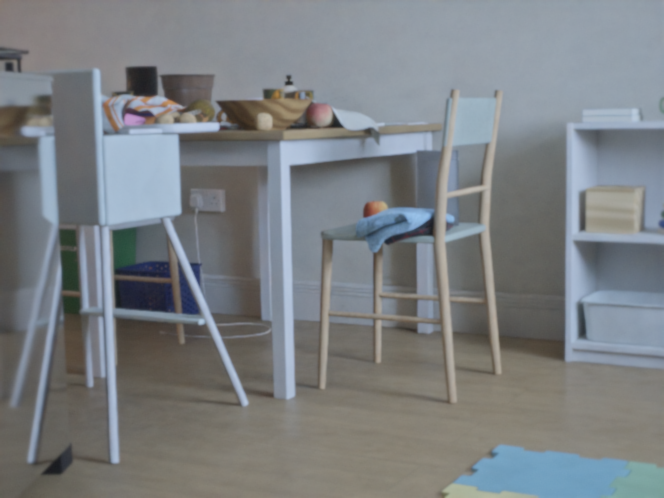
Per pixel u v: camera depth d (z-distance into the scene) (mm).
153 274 4284
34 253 2337
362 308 4177
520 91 3814
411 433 2771
